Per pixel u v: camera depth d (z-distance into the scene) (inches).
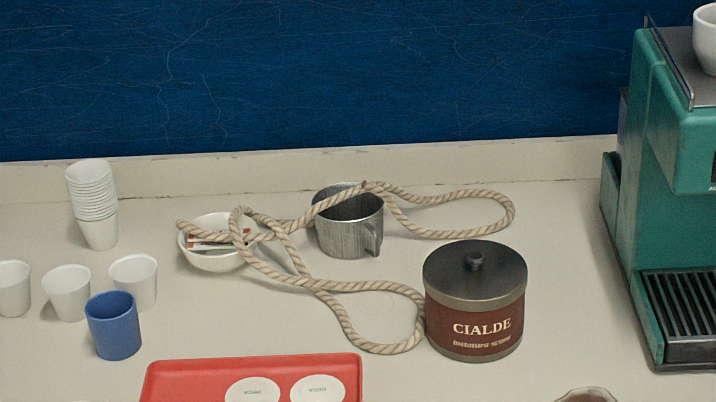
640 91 45.26
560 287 50.57
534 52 56.00
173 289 52.03
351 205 55.40
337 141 58.80
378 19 55.04
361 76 56.73
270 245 54.72
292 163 57.94
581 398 44.26
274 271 50.92
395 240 54.51
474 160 57.83
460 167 58.06
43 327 50.09
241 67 56.47
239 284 52.09
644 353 46.41
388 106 57.67
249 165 58.01
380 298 50.59
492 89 57.13
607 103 57.56
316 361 46.33
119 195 59.02
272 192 58.97
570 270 51.64
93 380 46.82
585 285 50.60
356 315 49.62
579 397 44.31
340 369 46.35
